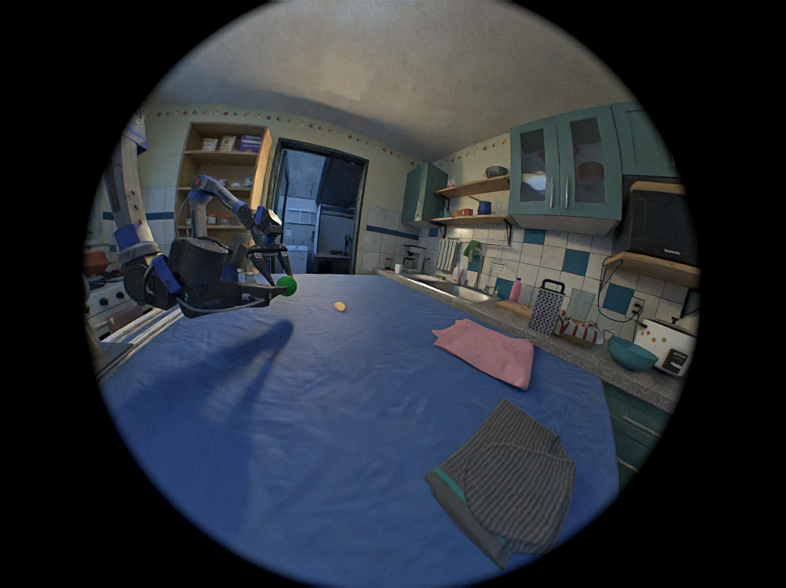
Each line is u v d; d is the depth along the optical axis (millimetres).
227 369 163
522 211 638
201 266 114
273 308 410
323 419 148
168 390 78
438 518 54
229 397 125
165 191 437
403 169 1506
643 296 248
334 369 240
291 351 257
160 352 112
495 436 123
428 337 395
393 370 262
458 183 1303
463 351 322
